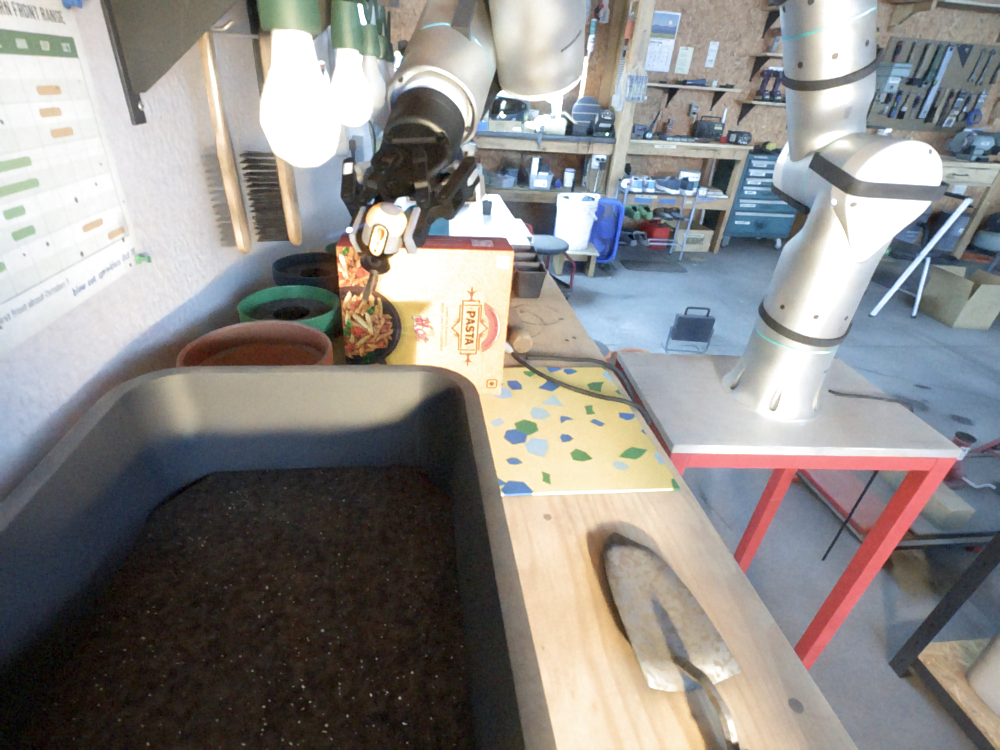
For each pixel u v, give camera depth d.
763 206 4.637
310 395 0.445
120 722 0.287
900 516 0.854
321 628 0.342
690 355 1.006
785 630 1.411
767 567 1.597
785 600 1.496
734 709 0.378
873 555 0.904
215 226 0.684
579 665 0.399
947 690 1.201
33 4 0.359
